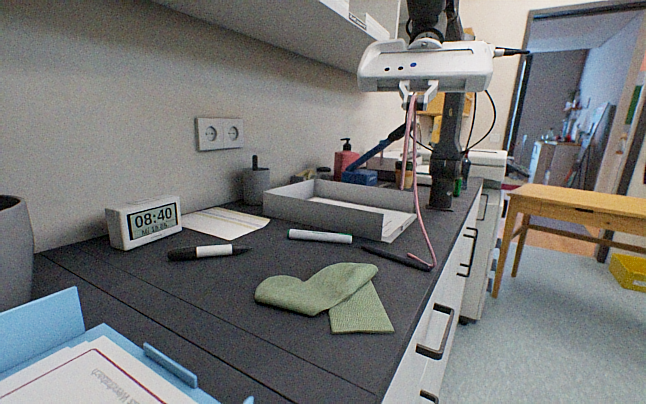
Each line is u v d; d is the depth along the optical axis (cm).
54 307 31.5
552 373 150.0
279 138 108.6
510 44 278.9
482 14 284.9
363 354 33.1
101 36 57.9
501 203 161.8
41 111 52.3
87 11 55.5
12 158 50.2
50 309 31.2
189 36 73.1
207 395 27.1
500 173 153.8
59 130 54.9
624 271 234.5
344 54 107.8
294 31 82.3
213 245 60.4
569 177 443.0
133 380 28.2
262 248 59.8
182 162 77.1
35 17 49.8
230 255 56.2
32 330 30.2
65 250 56.1
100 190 62.2
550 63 670.5
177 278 47.6
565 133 682.5
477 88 46.1
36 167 53.0
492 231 161.3
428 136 315.7
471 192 117.6
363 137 172.3
